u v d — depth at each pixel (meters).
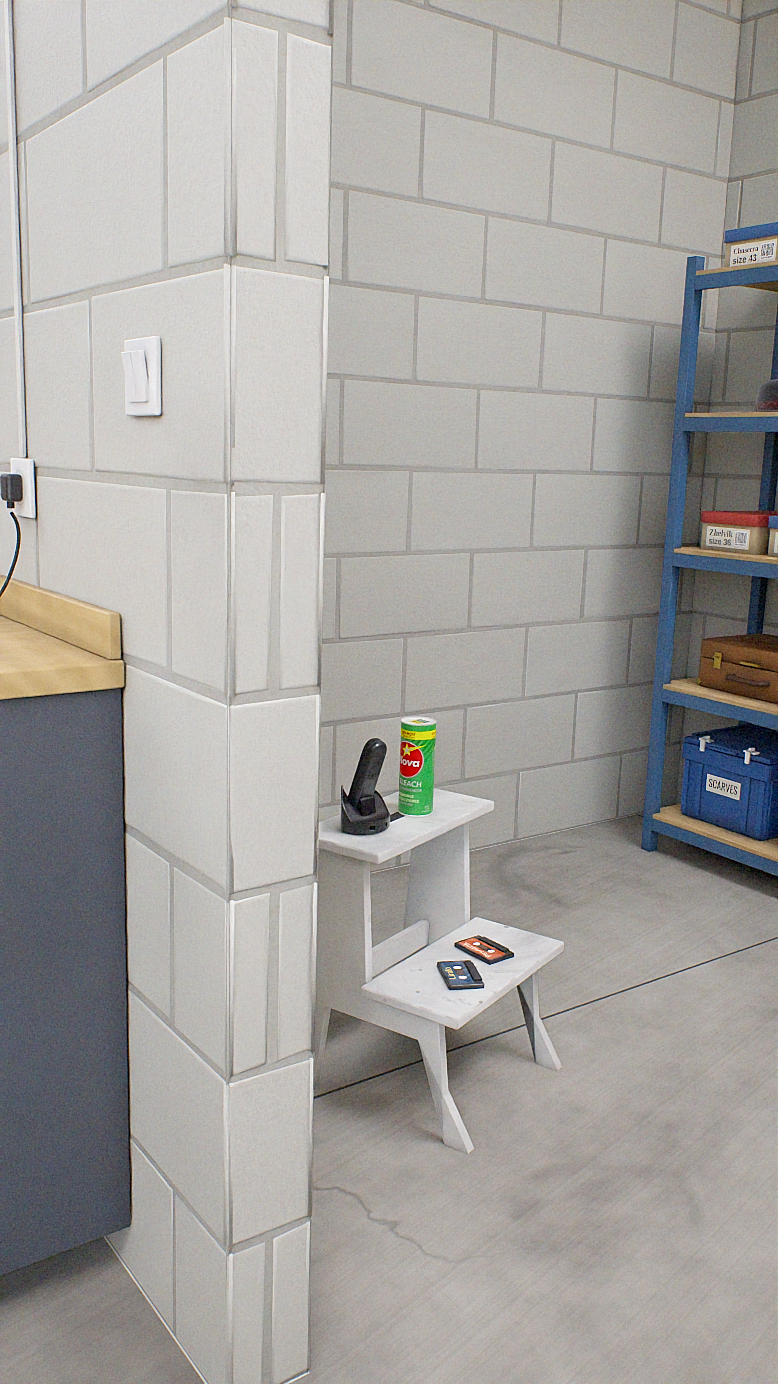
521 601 3.419
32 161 1.566
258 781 1.286
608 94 3.259
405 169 2.923
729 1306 1.636
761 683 3.183
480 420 3.207
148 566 1.383
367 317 2.937
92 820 1.482
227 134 1.131
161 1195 1.538
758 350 3.570
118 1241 1.691
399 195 2.928
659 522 3.700
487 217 3.097
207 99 1.160
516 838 3.590
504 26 3.016
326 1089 2.160
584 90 3.207
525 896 3.138
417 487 3.125
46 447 1.625
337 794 3.156
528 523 3.380
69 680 1.419
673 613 3.389
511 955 2.158
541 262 3.229
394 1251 1.728
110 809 1.493
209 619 1.266
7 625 1.708
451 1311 1.611
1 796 1.406
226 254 1.158
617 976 2.670
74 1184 1.564
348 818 2.051
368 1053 2.294
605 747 3.747
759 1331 1.591
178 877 1.398
